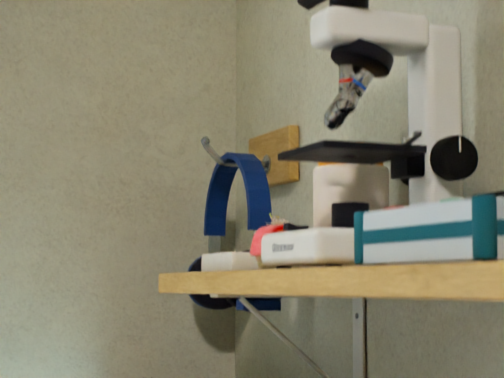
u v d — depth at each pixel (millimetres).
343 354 1198
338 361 1210
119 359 1457
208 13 1547
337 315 1216
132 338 1466
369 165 1026
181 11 1532
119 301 1464
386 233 747
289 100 1367
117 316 1461
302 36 1335
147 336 1474
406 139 898
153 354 1475
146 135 1498
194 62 1533
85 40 1478
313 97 1298
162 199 1498
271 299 1276
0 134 1425
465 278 612
